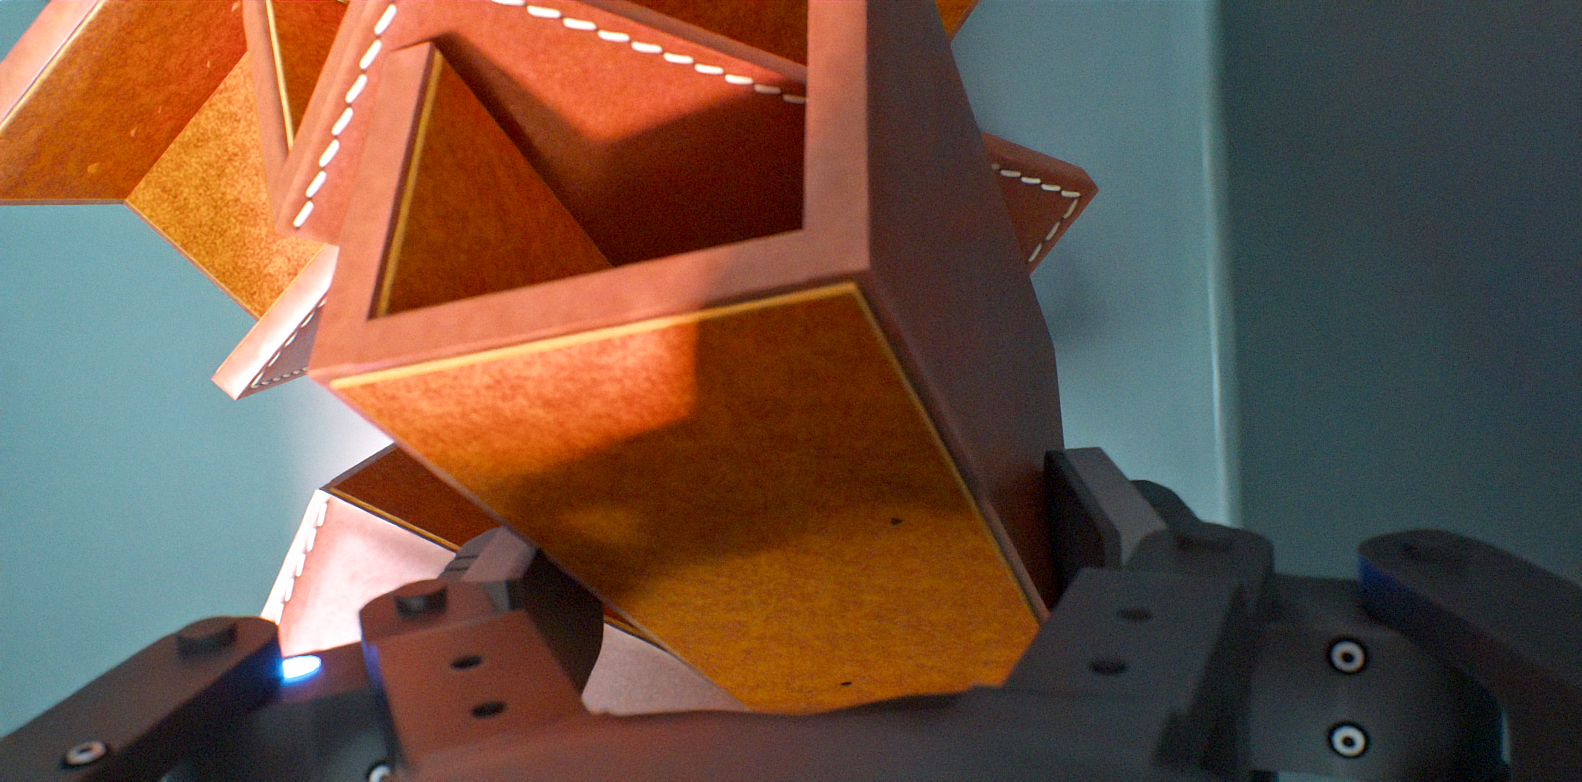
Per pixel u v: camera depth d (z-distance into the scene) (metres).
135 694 0.107
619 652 0.193
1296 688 0.114
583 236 0.151
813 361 0.104
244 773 0.115
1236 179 0.227
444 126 0.126
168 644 0.118
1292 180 0.202
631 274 0.102
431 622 0.118
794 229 0.168
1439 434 0.163
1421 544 0.111
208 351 0.239
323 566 0.192
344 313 0.111
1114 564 0.128
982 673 0.170
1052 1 0.230
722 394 0.109
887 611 0.152
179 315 0.239
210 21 0.207
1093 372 0.238
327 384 0.110
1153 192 0.234
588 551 0.138
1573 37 0.129
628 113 0.145
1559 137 0.133
